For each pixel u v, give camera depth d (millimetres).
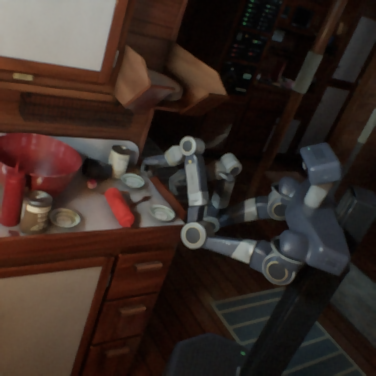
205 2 4111
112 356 1724
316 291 1547
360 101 3731
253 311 2758
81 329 1585
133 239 1439
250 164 4884
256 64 4210
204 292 2765
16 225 1298
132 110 1727
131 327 1730
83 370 1745
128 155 1699
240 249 1389
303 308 1589
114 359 1801
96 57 1290
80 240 1322
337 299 3174
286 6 4435
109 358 1722
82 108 1615
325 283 1526
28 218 1252
